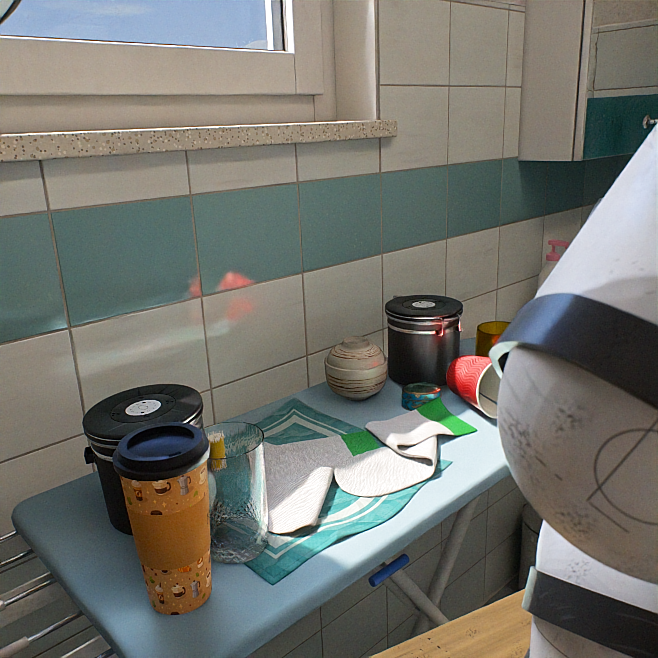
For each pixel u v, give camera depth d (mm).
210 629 559
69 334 832
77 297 828
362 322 1215
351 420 941
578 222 1729
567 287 184
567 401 169
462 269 1404
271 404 1007
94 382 868
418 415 940
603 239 192
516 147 1452
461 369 959
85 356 852
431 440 848
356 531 681
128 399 723
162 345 928
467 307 1446
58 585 692
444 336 1018
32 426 822
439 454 835
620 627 259
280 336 1080
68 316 826
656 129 211
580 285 178
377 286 1223
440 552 1581
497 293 1522
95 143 781
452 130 1283
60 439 851
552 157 1402
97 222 827
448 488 757
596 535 176
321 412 969
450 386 987
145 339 908
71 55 845
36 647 888
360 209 1150
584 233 212
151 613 580
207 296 966
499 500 1740
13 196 752
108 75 883
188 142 866
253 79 1043
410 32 1147
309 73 1118
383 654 529
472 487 763
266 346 1064
